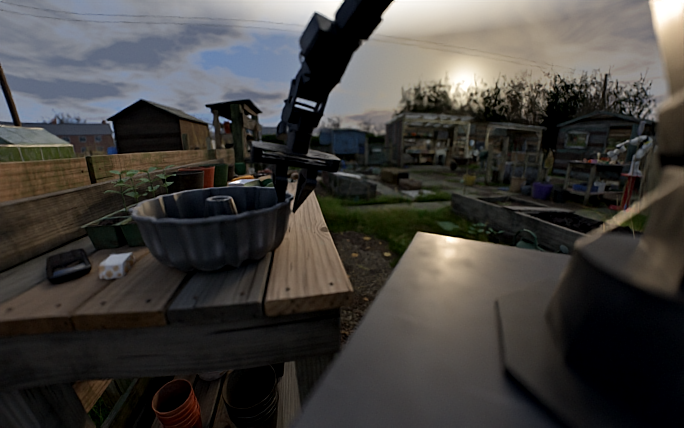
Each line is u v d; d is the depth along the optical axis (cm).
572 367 13.2
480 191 531.2
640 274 11.0
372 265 198.1
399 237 248.3
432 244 35.9
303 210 69.1
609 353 11.3
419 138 1251.0
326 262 37.9
